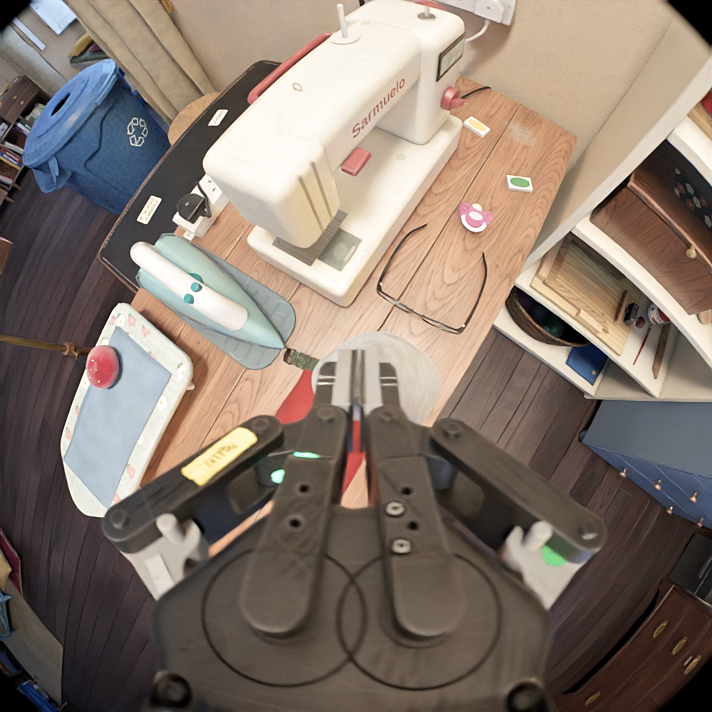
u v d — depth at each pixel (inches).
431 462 3.62
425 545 2.26
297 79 9.63
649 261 15.92
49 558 52.97
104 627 49.51
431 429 3.67
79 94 28.25
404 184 16.96
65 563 52.20
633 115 10.34
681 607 26.69
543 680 38.22
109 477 17.68
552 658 39.04
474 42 17.50
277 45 27.76
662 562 38.20
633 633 36.29
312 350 20.01
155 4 20.13
